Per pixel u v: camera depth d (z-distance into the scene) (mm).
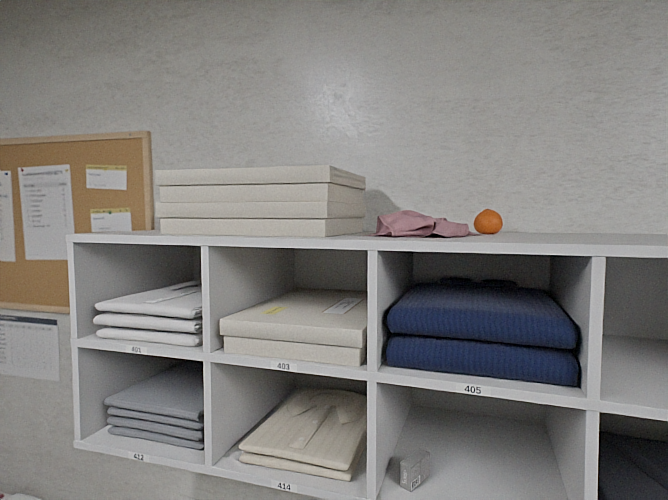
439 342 718
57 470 1519
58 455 1513
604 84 933
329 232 818
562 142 964
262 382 1021
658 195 918
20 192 1461
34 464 1551
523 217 1000
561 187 971
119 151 1326
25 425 1551
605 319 957
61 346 1474
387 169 1088
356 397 1042
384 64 1071
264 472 818
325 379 1175
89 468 1474
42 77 1409
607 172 943
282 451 823
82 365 935
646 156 919
